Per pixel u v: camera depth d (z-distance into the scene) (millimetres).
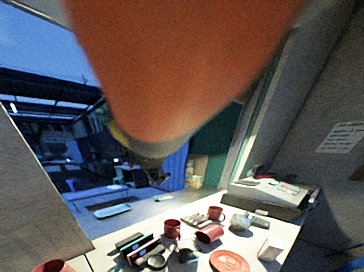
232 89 86
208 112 103
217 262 459
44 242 399
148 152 173
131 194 3473
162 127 113
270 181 893
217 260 467
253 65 74
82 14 59
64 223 406
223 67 65
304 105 1172
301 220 722
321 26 726
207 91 78
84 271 437
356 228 1283
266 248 433
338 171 1204
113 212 842
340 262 1330
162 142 144
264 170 1527
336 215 1341
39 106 4167
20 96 3234
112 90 92
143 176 3824
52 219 379
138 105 93
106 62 73
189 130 127
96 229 669
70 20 67
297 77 858
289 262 1339
